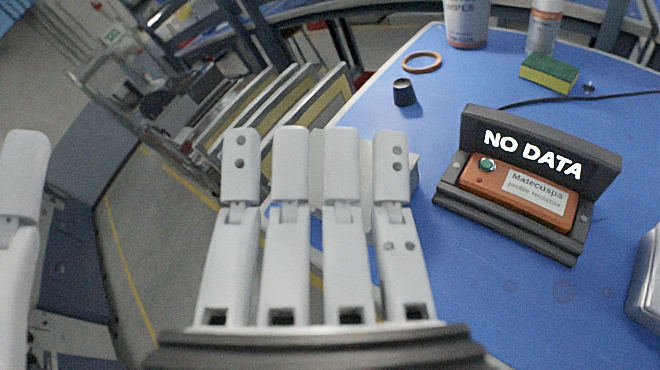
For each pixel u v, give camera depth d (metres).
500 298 0.252
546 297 0.233
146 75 3.054
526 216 0.256
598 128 0.272
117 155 3.398
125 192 2.989
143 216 2.385
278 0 1.214
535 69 0.318
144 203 2.508
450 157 0.341
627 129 0.252
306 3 0.923
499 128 0.244
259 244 1.549
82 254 2.108
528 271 0.250
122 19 2.305
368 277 0.077
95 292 1.837
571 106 0.301
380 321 1.125
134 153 3.616
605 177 0.191
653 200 0.210
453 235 0.297
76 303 1.505
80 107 2.528
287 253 0.077
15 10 1.048
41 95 1.955
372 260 0.321
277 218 0.084
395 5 0.721
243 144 0.082
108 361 1.348
